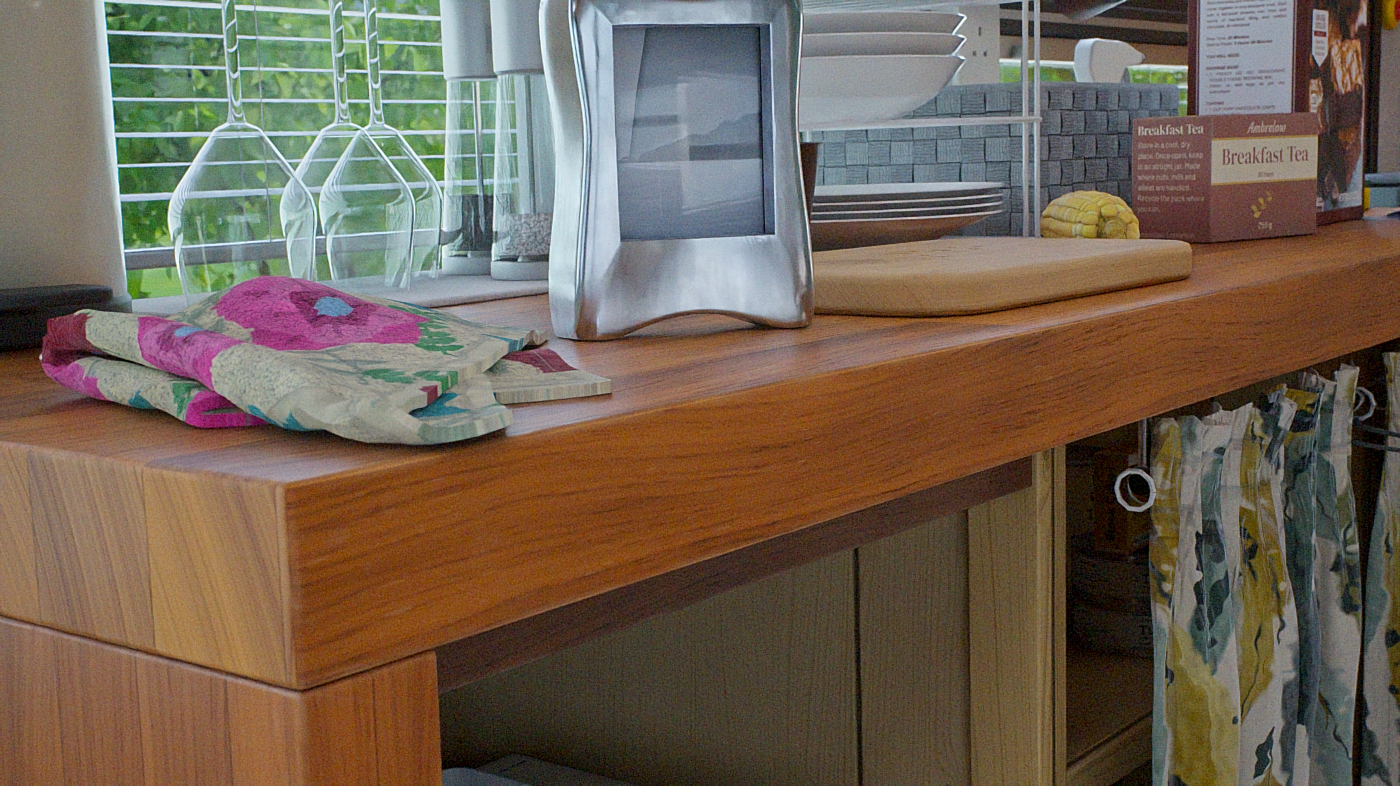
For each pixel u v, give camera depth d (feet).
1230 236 4.353
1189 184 4.343
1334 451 3.568
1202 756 3.059
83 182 2.722
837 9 4.724
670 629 3.655
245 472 1.539
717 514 1.950
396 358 1.982
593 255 2.498
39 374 2.324
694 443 1.910
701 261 2.560
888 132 4.990
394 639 1.585
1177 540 2.994
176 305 3.197
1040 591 3.079
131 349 1.908
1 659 1.812
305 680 1.509
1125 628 3.990
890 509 2.698
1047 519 3.082
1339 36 5.010
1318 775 3.652
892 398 2.221
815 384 2.084
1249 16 4.826
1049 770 3.147
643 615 2.246
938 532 3.215
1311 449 3.400
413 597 1.600
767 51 2.556
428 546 1.610
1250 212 4.391
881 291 2.733
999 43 6.371
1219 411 3.099
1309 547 3.411
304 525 1.497
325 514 1.514
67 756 1.756
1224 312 3.047
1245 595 3.208
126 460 1.630
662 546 1.877
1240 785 3.247
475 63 3.729
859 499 2.175
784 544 2.482
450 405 1.809
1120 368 2.736
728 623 3.555
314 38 3.986
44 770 1.787
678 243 2.546
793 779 3.502
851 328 2.596
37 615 1.752
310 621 1.508
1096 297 2.976
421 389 1.798
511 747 4.003
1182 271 3.248
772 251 2.583
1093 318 2.659
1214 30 4.884
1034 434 2.527
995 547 3.118
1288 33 4.774
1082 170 4.945
